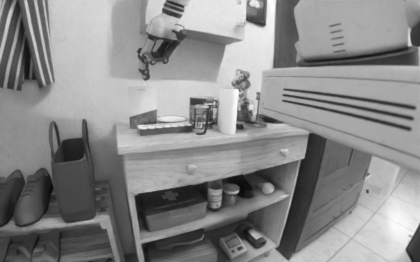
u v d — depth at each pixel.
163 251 0.767
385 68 0.124
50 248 0.586
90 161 0.629
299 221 0.959
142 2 0.664
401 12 0.143
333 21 0.172
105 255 0.638
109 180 0.795
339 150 0.934
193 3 0.643
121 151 0.459
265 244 1.028
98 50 0.656
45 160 0.641
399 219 1.275
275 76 0.283
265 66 1.061
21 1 0.388
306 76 0.218
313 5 0.182
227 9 0.712
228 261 0.904
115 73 0.711
